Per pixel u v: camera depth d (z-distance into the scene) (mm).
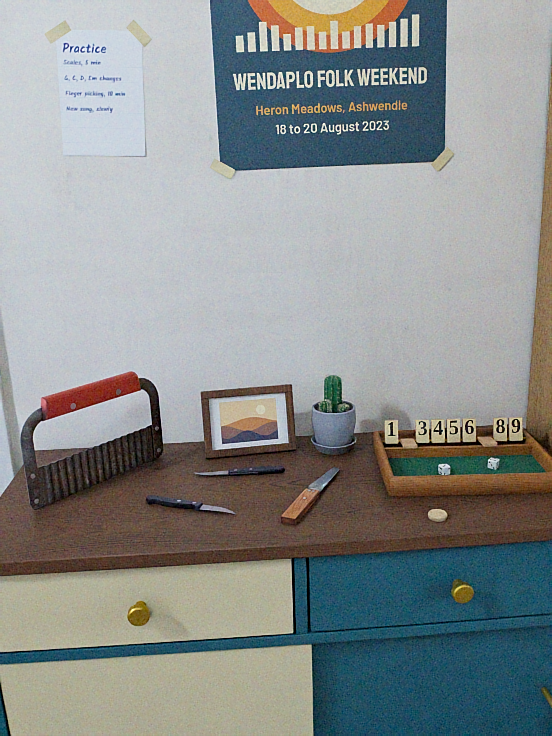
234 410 1267
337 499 1087
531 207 1287
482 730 1124
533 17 1192
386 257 1295
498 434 1236
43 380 1317
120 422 1352
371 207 1267
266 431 1279
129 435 1212
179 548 958
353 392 1367
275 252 1278
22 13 1136
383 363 1354
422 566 997
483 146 1249
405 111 1222
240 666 1029
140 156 1214
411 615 1020
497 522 997
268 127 1214
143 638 999
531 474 1074
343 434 1248
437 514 1012
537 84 1224
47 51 1155
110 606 980
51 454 1307
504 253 1308
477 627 1034
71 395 1092
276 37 1173
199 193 1239
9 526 1034
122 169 1218
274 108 1206
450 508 1045
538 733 1135
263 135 1217
